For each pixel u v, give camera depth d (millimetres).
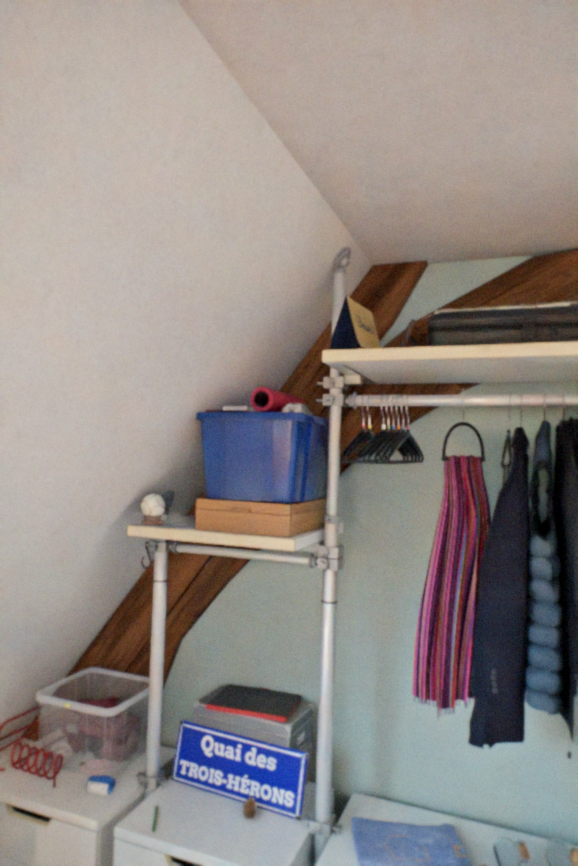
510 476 1541
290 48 1036
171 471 2033
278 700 2161
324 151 1380
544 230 1799
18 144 896
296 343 2117
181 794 2045
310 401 2227
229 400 2011
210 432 1828
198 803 1996
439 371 1792
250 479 1777
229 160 1257
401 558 2123
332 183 1539
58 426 1410
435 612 1736
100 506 1819
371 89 1143
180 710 2413
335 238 1828
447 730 2040
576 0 908
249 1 932
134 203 1140
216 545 2339
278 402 1838
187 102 1079
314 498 1916
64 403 1372
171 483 2096
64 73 878
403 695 2099
